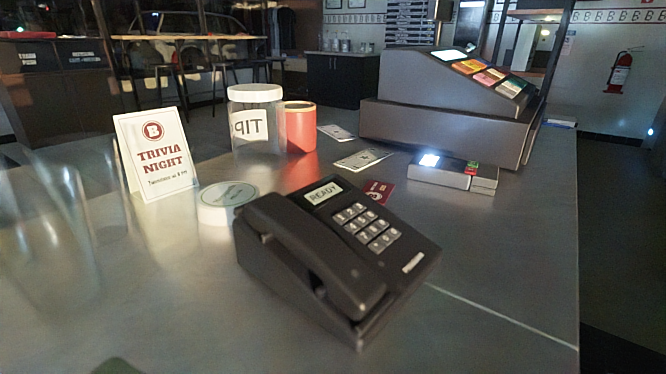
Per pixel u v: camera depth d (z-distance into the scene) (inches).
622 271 70.02
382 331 12.59
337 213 16.55
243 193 20.50
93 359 11.34
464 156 29.37
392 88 31.87
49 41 130.48
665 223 88.44
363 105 33.56
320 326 12.76
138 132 20.73
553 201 22.72
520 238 18.51
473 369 11.21
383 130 33.25
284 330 12.56
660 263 72.70
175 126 22.45
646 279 67.82
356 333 11.32
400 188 24.26
